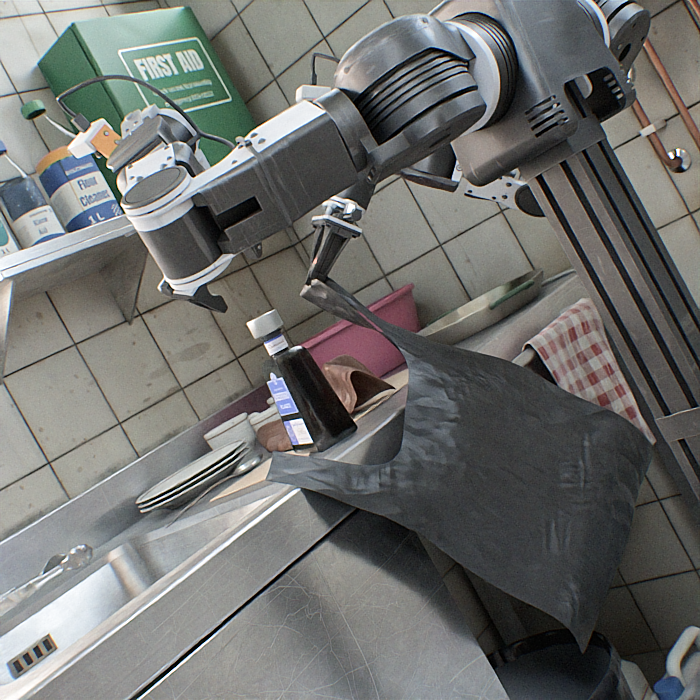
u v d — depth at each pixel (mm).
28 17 1759
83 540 1447
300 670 899
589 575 1127
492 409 1126
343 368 1319
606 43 922
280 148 732
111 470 1546
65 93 958
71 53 1670
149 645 795
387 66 739
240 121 1843
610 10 935
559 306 1442
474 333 1526
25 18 1754
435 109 742
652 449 1257
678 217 1543
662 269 877
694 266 1555
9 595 1258
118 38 1701
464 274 1816
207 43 1859
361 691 939
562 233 891
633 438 1225
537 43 814
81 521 1456
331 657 929
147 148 827
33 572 1375
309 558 955
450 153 1162
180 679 811
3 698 769
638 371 895
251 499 1165
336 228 1147
